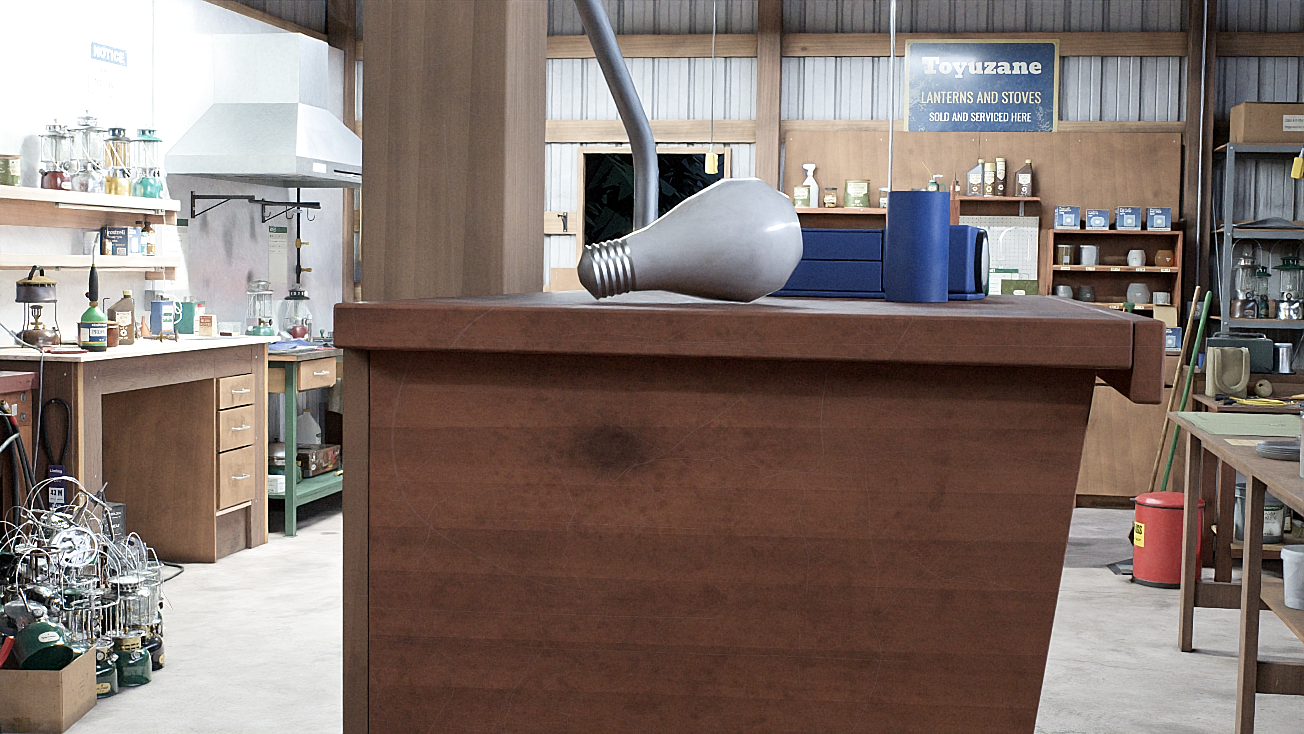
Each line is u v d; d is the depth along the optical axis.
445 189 0.933
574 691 0.671
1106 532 8.476
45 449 6.036
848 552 0.647
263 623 6.037
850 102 9.967
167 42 8.009
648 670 0.665
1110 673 5.481
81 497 5.568
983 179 9.717
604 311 0.647
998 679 0.639
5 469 5.847
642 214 1.162
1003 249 9.779
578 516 0.666
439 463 0.676
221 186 8.663
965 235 0.935
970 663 0.641
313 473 8.639
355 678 0.688
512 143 0.934
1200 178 9.420
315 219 9.967
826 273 0.962
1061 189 9.719
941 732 0.645
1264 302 9.341
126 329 6.777
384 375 0.678
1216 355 7.340
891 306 0.764
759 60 9.871
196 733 4.612
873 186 9.919
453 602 0.678
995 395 0.633
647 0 10.152
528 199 0.973
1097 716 4.944
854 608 0.648
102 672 4.956
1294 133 8.996
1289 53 9.447
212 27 8.494
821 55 9.941
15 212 6.714
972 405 0.635
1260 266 9.343
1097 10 9.667
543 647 0.672
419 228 0.937
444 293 0.937
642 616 0.664
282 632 5.898
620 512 0.663
